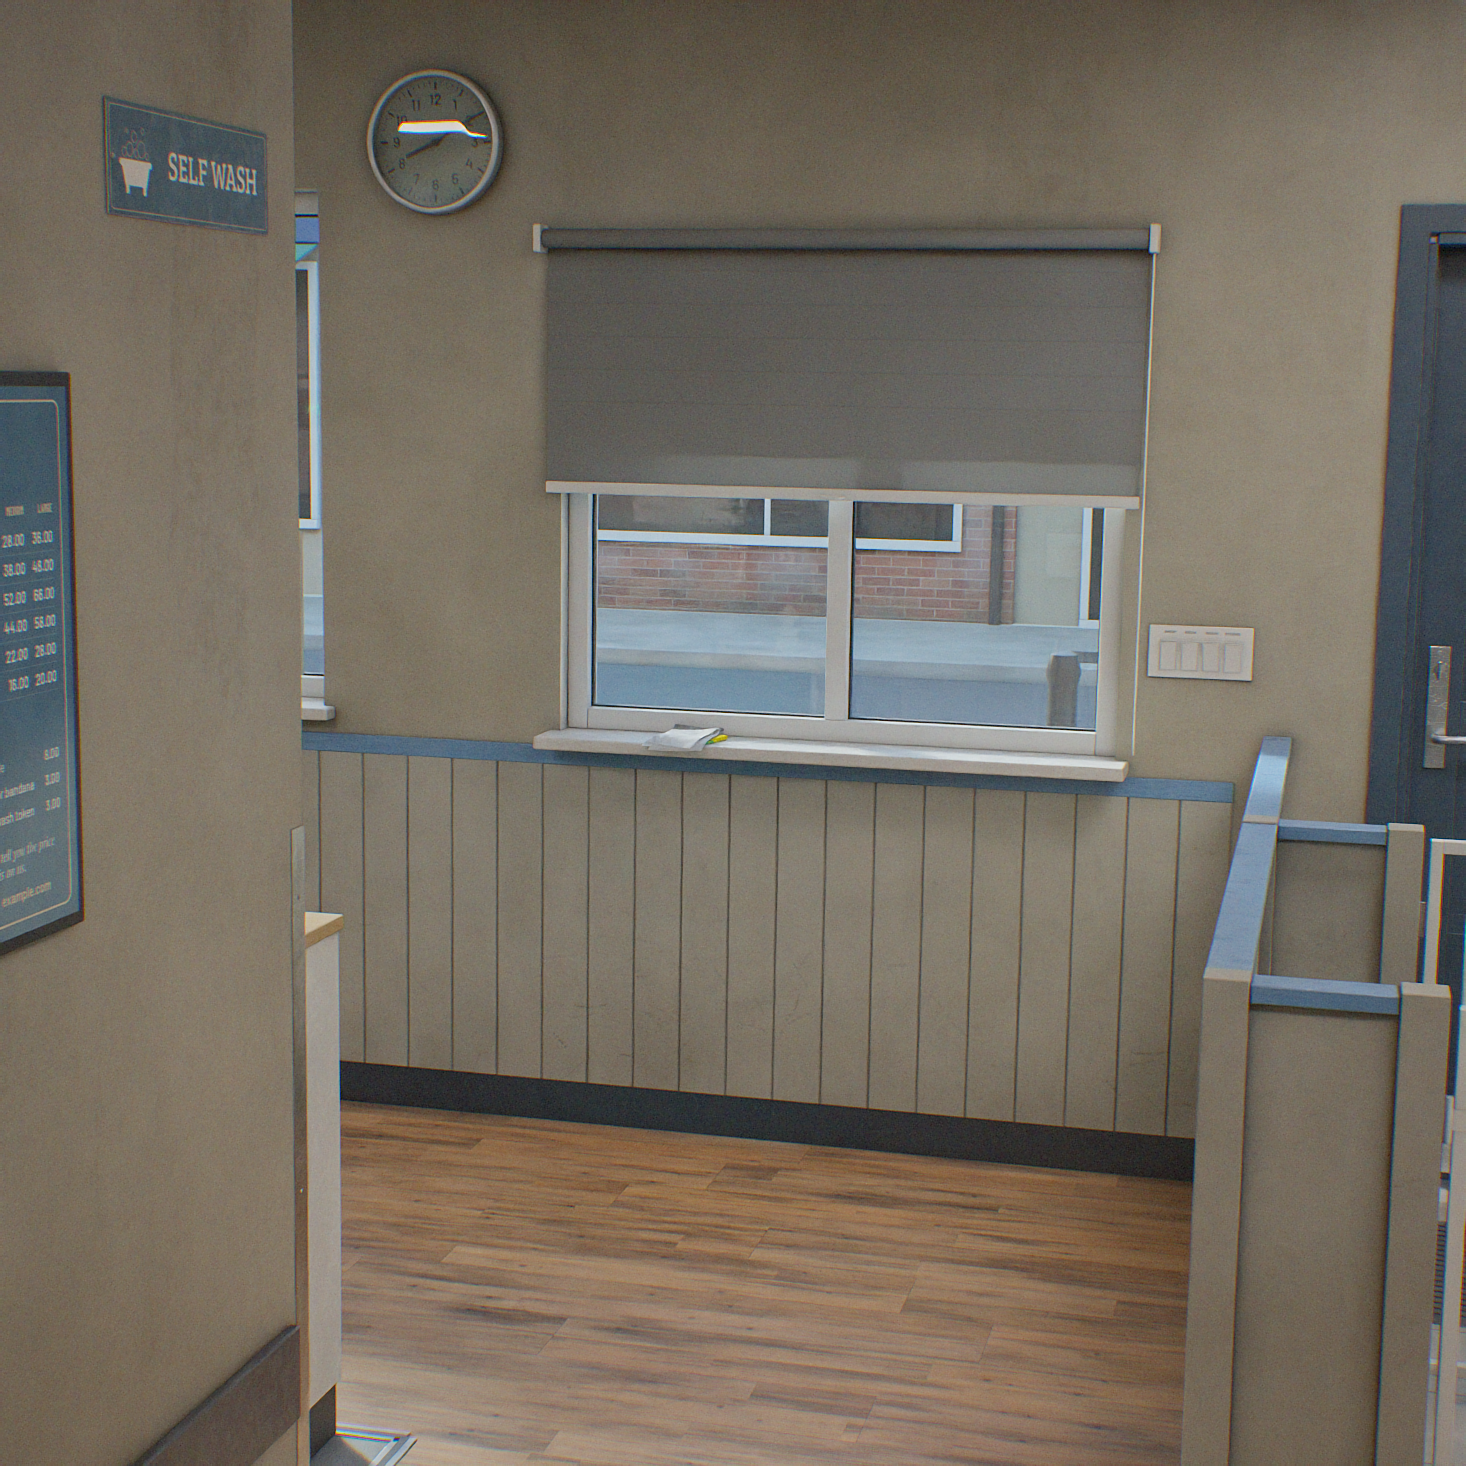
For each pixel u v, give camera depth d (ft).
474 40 17.896
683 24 17.491
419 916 18.999
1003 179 17.080
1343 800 17.106
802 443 17.649
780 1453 13.165
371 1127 18.699
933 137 17.160
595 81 17.713
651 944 18.546
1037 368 17.156
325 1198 12.923
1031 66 16.922
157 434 9.503
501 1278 15.631
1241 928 11.058
